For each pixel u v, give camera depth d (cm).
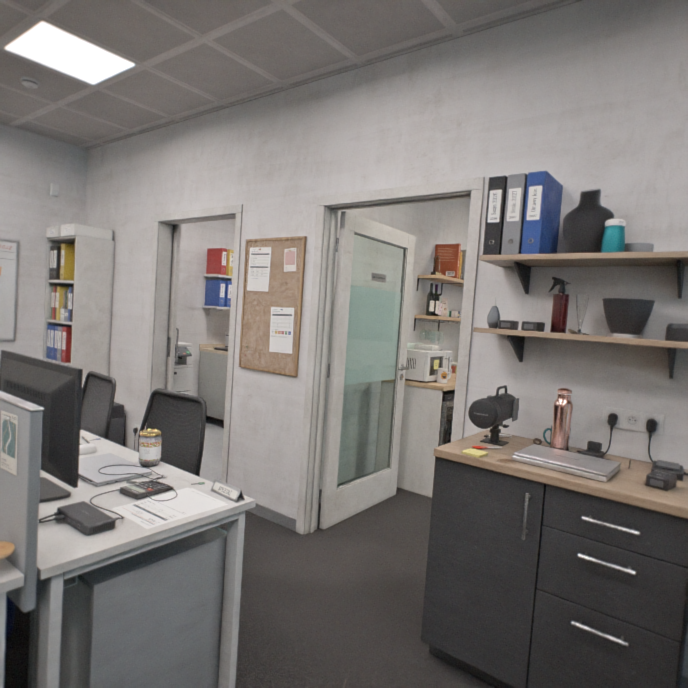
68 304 459.0
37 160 463.9
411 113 275.5
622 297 213.6
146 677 159.7
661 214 205.0
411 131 275.5
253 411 353.1
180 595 167.3
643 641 162.2
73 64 318.3
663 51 204.4
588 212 207.5
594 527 170.8
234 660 180.2
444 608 204.8
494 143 247.3
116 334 465.5
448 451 202.2
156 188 425.2
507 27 243.2
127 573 151.3
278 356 336.0
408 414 421.5
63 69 326.2
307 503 323.6
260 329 346.5
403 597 258.6
